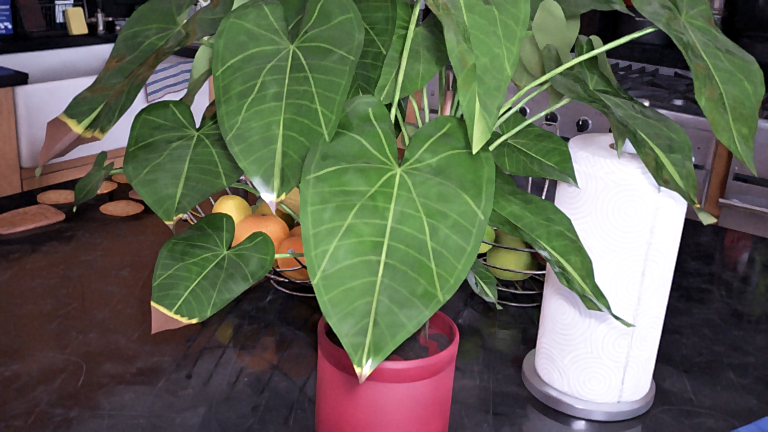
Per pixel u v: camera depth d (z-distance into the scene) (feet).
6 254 3.874
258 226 3.477
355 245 1.759
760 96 2.036
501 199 2.242
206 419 2.746
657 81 8.943
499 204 2.215
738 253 4.516
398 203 1.846
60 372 2.955
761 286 4.107
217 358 3.117
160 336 3.245
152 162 2.233
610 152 2.727
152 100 8.987
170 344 3.192
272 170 1.888
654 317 2.834
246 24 2.080
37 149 8.002
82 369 2.983
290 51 2.056
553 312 2.929
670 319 3.688
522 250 3.469
